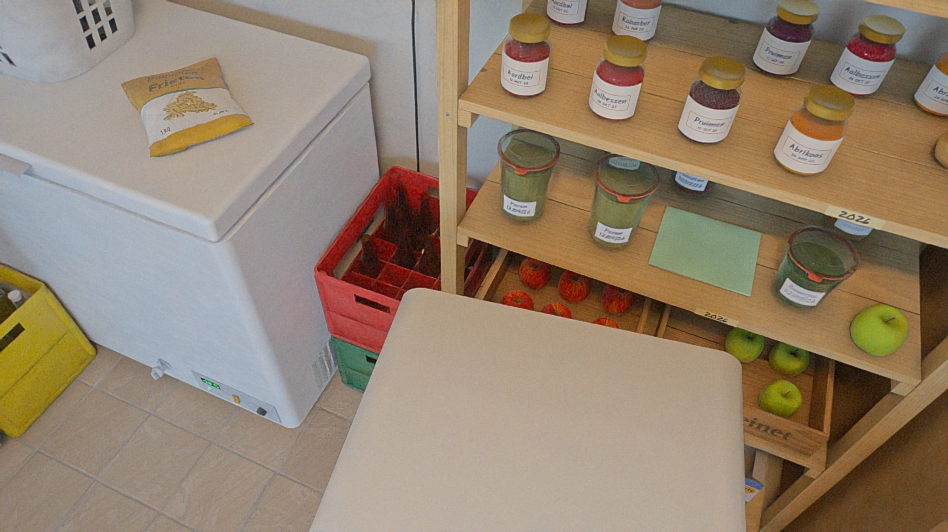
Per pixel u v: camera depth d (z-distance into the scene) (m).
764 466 1.468
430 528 0.762
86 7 1.305
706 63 0.871
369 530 0.759
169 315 1.495
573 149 1.344
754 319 1.077
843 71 0.994
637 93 0.920
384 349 0.938
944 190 0.878
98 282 1.529
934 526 0.956
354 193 1.589
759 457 1.477
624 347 0.931
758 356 1.425
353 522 0.765
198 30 1.489
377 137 1.765
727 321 1.086
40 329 1.688
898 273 1.150
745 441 1.311
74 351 1.819
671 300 1.107
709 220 1.217
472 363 0.908
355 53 1.448
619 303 1.443
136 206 1.168
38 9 1.212
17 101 1.304
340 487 0.795
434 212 1.767
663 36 1.110
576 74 1.033
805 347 1.058
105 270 1.457
